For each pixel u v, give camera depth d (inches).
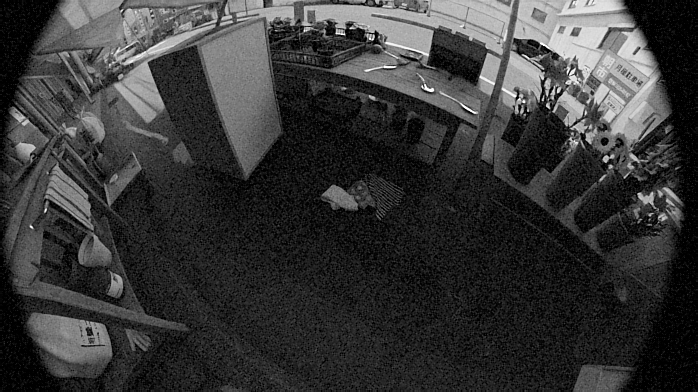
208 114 28.07
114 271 18.69
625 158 11.05
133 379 11.09
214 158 38.47
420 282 34.04
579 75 12.14
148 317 15.13
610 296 21.53
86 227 12.22
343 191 43.42
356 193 43.88
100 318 7.90
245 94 31.85
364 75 33.80
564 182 23.49
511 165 31.05
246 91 31.76
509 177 30.88
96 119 47.04
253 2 362.23
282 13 252.47
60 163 12.24
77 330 8.04
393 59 40.49
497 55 157.45
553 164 32.34
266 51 31.56
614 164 13.18
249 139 37.89
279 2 340.30
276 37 44.96
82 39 22.39
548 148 21.86
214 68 22.79
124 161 39.71
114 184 35.54
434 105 29.12
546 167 34.44
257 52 29.55
